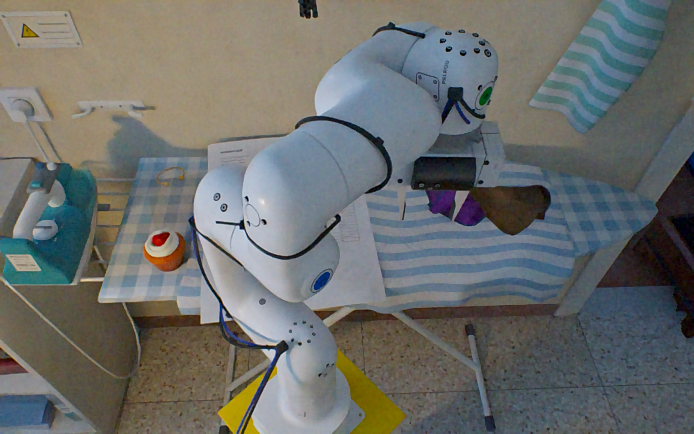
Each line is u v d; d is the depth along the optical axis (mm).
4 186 1148
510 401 1697
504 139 1234
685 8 991
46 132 1163
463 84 486
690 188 2315
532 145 1252
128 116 1137
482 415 1667
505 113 1172
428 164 568
